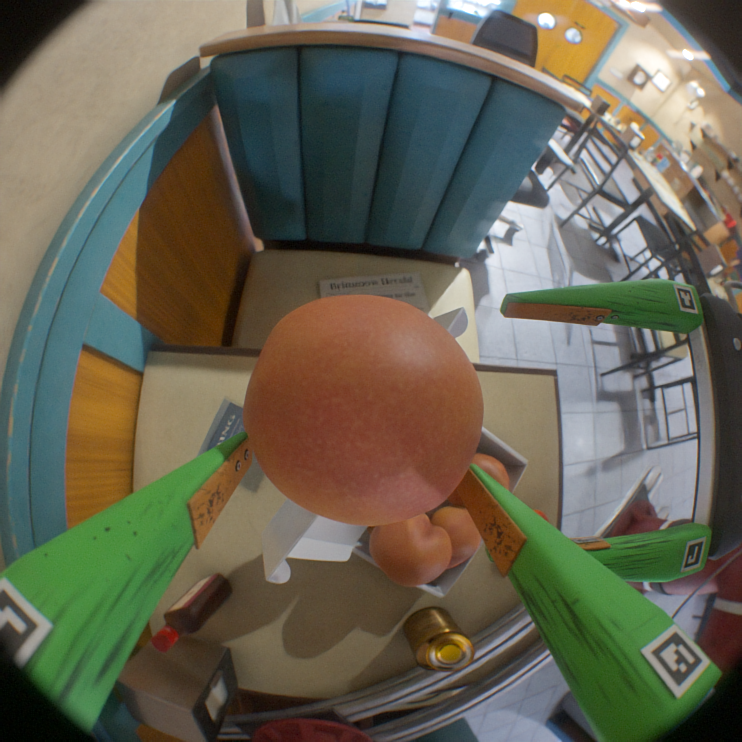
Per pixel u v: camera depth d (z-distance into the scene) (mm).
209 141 427
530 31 563
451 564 295
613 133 948
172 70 218
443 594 294
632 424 1341
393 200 625
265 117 385
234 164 496
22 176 80
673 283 78
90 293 230
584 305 89
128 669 123
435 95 350
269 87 322
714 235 1506
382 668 291
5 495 84
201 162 429
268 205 625
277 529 170
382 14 2102
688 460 1363
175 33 161
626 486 1224
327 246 923
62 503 167
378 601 331
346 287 768
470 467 96
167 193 355
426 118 401
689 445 1402
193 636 261
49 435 167
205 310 605
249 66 273
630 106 1913
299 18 403
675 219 2083
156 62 174
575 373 1359
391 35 243
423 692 250
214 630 274
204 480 58
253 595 308
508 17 514
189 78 270
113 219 240
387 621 322
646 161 1178
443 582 316
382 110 398
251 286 747
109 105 148
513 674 267
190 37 197
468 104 362
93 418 254
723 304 64
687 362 1639
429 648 248
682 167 1555
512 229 1504
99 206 193
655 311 79
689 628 873
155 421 355
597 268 1650
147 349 378
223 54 243
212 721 123
